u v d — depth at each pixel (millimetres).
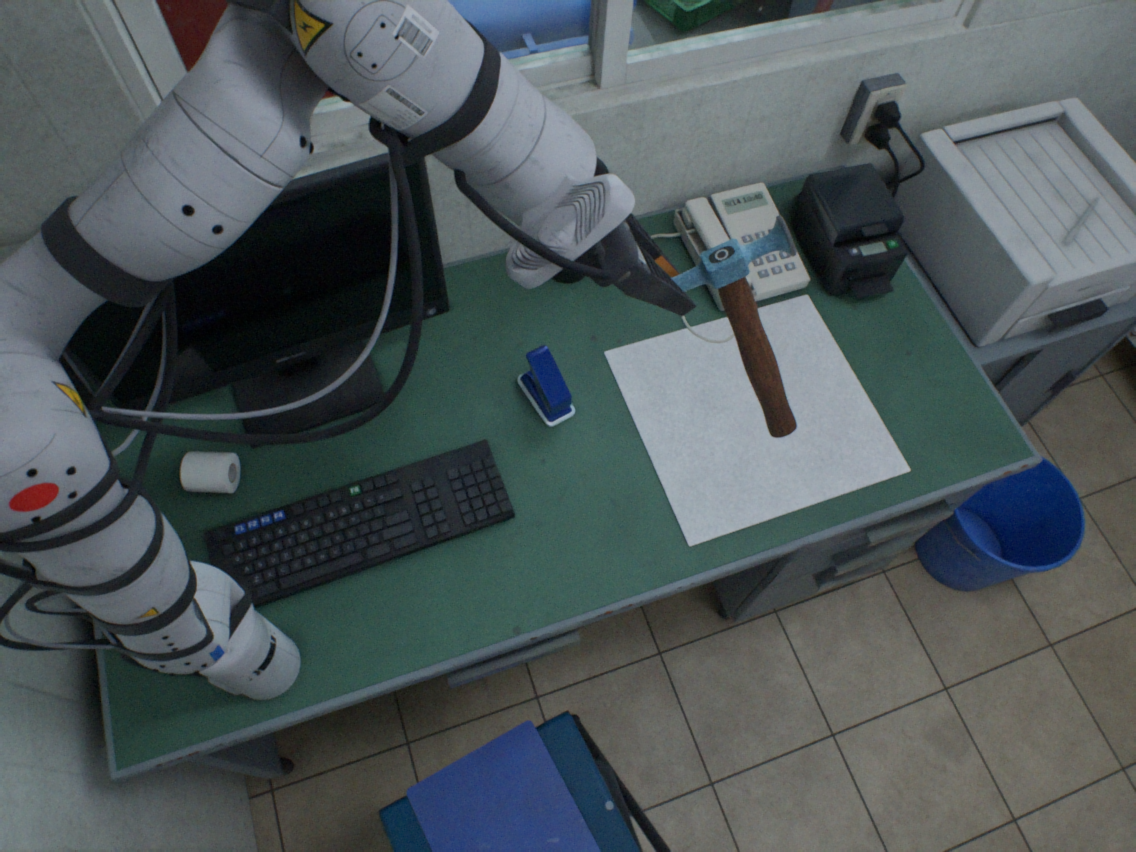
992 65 1439
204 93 377
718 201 1406
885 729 1780
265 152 392
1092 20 1420
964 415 1295
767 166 1477
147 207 391
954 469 1250
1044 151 1449
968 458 1260
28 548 469
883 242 1334
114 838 1085
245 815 1620
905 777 1735
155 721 1043
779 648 1855
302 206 941
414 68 385
